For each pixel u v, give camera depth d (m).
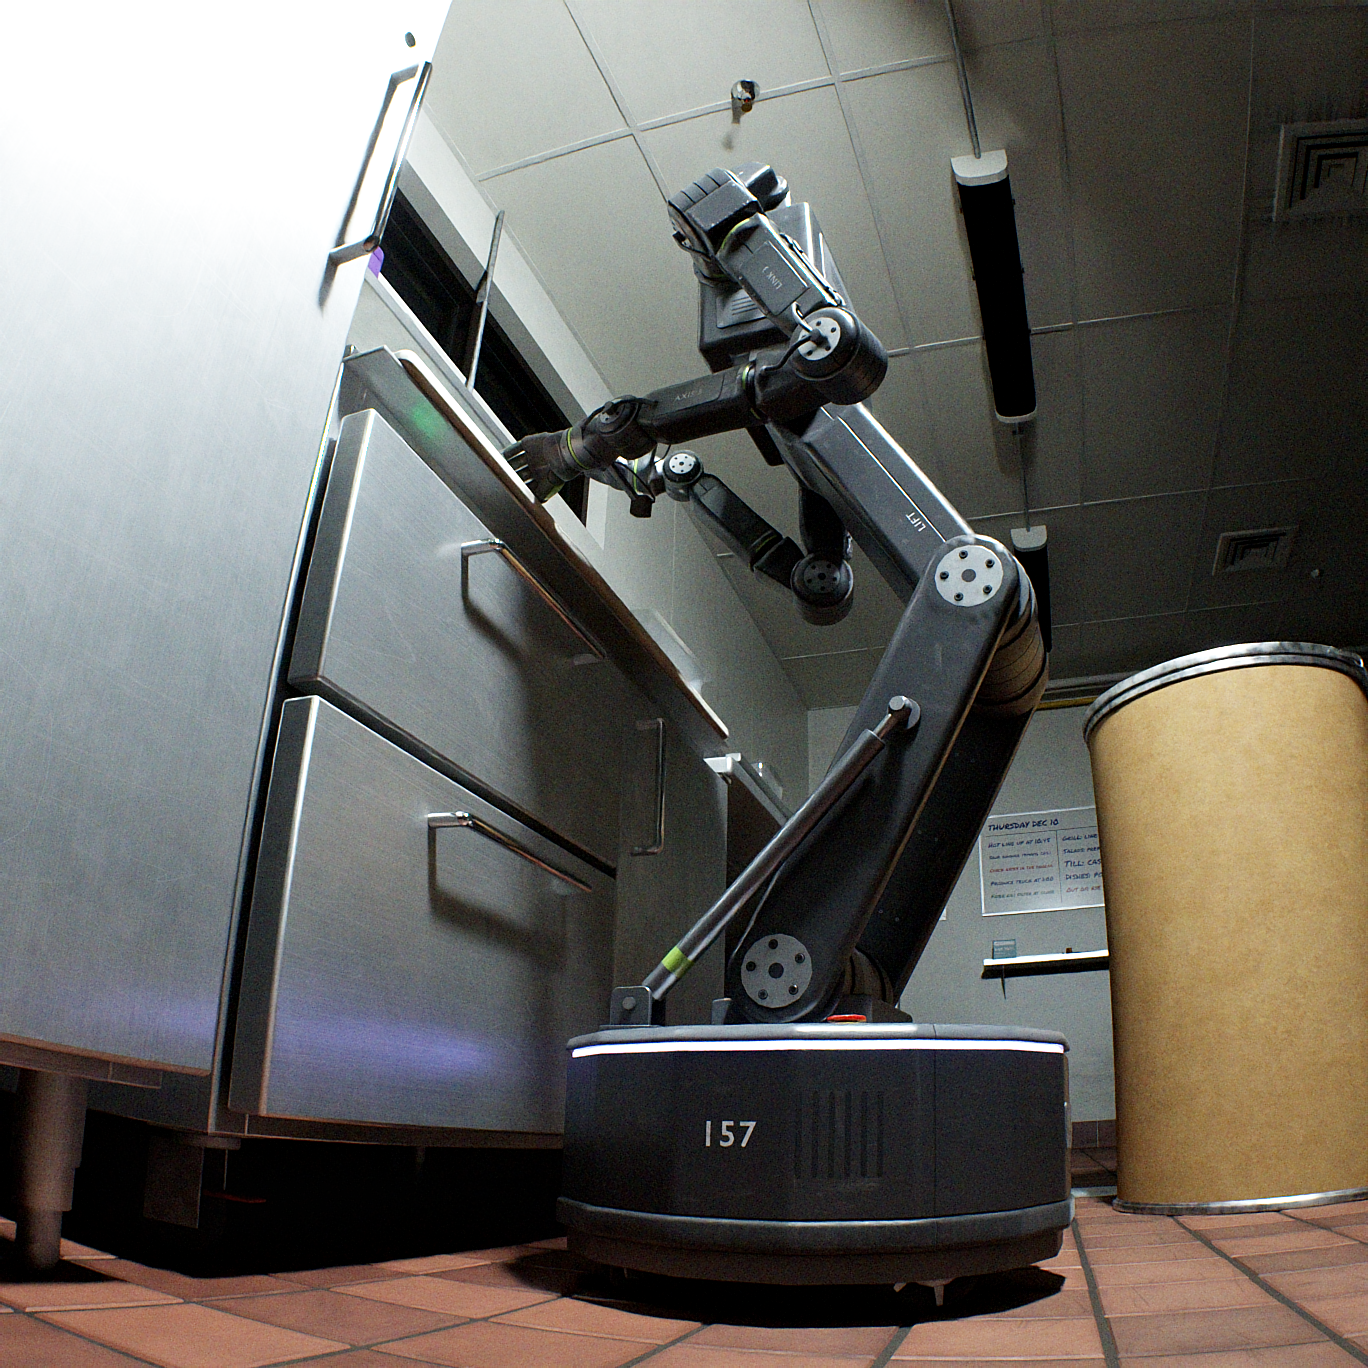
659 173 2.934
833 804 0.959
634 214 3.100
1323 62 2.225
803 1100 0.783
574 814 1.359
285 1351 0.540
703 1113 0.810
